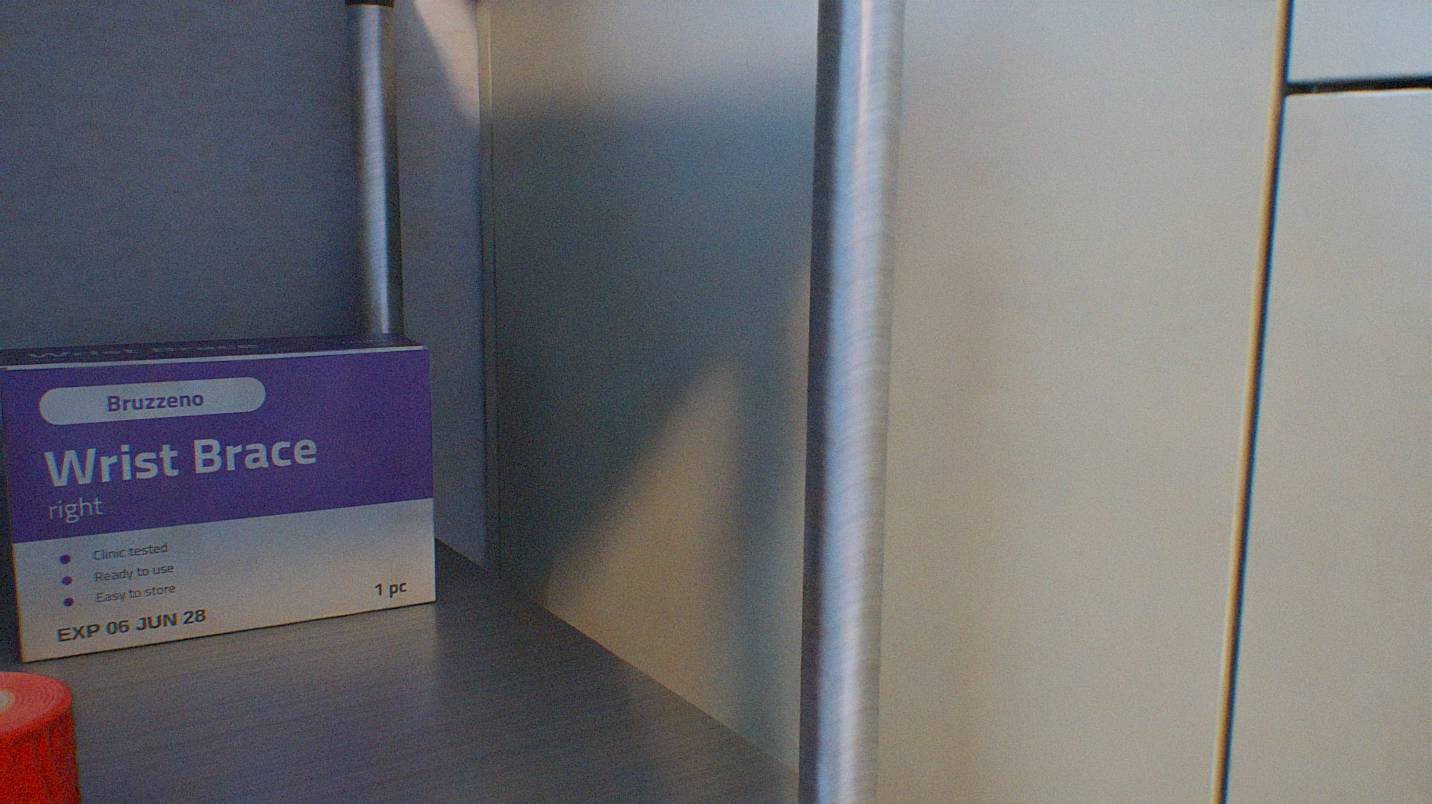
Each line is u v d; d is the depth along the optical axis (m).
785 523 0.624
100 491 0.640
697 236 0.669
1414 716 0.371
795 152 0.593
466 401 0.928
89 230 0.779
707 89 0.650
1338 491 0.385
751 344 0.636
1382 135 0.365
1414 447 0.365
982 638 0.516
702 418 0.680
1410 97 0.358
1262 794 0.415
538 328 0.840
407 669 0.633
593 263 0.768
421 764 0.532
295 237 0.846
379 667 0.636
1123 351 0.446
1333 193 0.379
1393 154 0.363
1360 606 0.382
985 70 0.490
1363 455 0.378
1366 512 0.378
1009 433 0.494
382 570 0.715
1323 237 0.382
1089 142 0.451
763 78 0.609
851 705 0.441
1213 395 0.418
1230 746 0.424
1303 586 0.397
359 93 0.797
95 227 0.781
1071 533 0.473
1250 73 0.398
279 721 0.572
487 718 0.577
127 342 0.800
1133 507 0.448
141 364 0.640
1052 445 0.477
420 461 0.716
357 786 0.513
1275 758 0.410
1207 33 0.409
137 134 0.786
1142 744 0.454
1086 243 0.456
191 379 0.652
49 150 0.761
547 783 0.517
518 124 0.839
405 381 0.705
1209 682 0.429
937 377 0.525
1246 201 0.403
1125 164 0.439
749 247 0.630
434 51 0.878
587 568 0.809
